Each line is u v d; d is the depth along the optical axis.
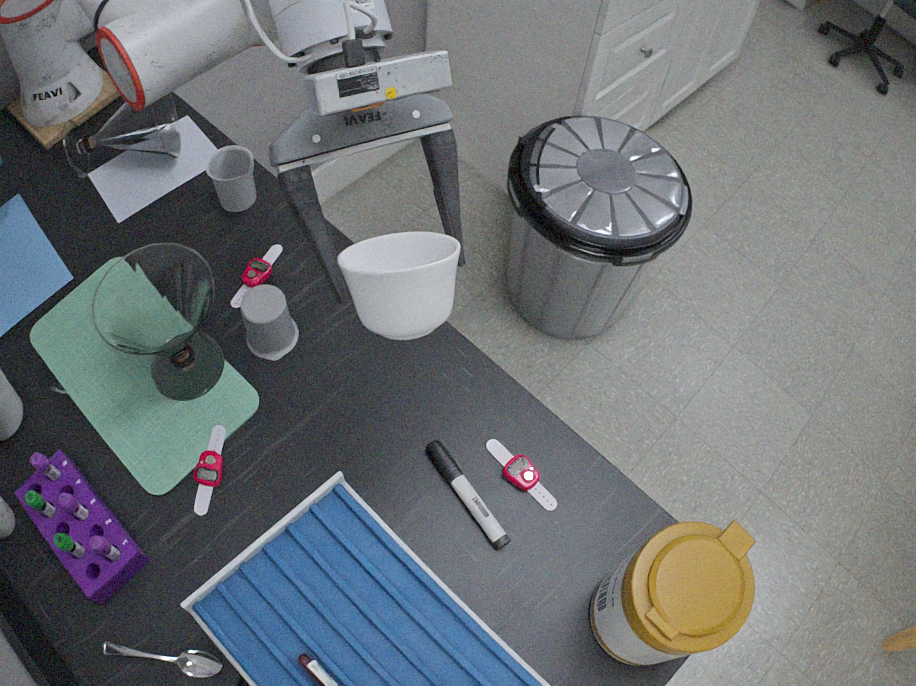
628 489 0.787
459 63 1.881
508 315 1.951
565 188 1.540
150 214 0.924
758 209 2.205
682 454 1.794
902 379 1.945
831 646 1.565
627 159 1.589
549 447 0.806
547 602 0.725
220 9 0.487
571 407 1.838
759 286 2.058
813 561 1.672
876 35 2.557
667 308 1.996
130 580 0.702
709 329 1.974
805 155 2.359
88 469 0.755
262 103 1.617
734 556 0.589
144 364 0.816
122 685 0.648
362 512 0.637
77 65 0.950
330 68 0.457
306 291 0.880
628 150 1.607
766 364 1.934
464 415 0.817
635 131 1.646
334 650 0.584
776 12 2.827
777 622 1.596
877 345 1.995
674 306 2.001
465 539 0.752
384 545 0.631
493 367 0.847
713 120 2.391
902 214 2.279
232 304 0.863
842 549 1.688
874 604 1.617
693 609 0.565
